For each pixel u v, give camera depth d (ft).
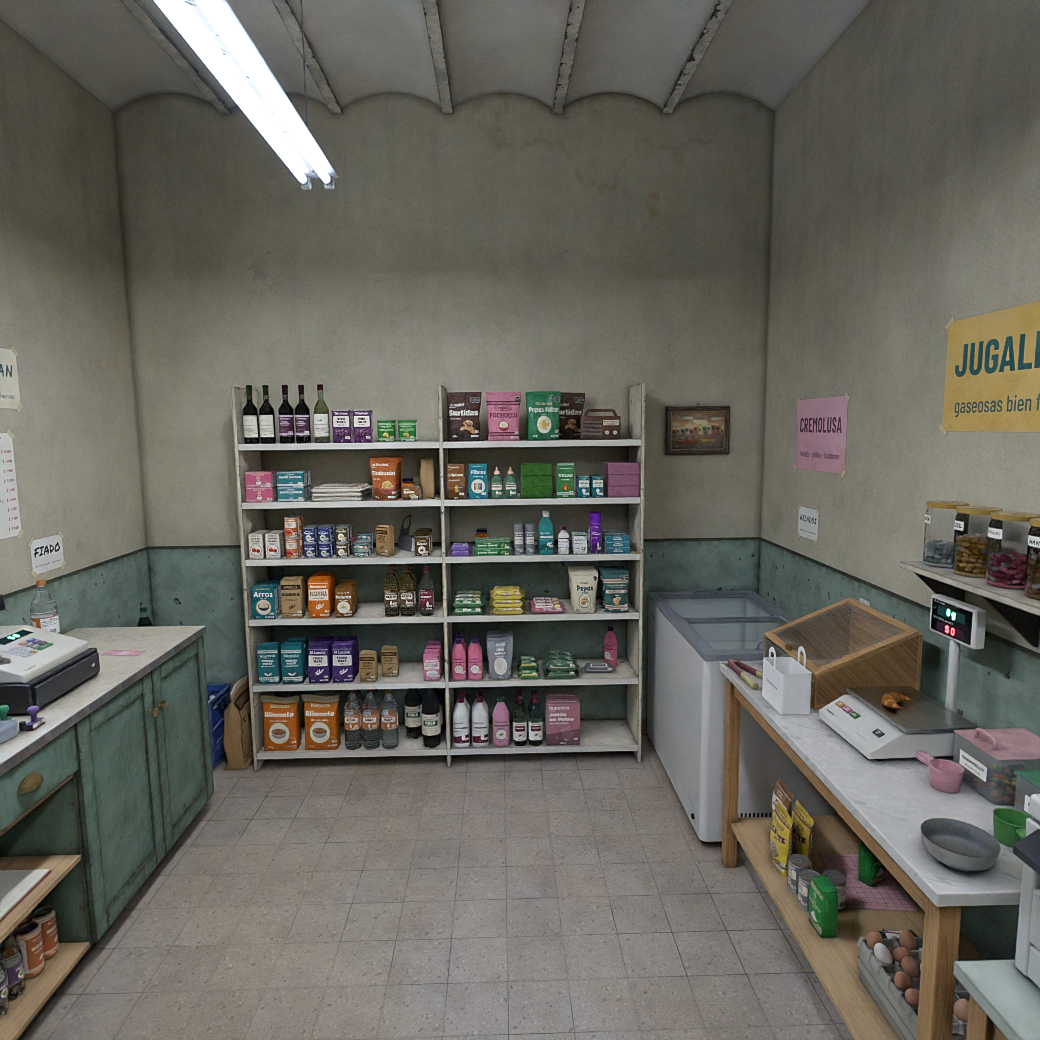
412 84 11.453
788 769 9.579
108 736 8.028
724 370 12.557
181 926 8.335
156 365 12.295
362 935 8.153
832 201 9.995
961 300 7.253
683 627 10.612
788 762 9.566
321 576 11.949
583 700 13.256
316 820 10.566
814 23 9.733
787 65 10.804
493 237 12.171
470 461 12.643
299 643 12.023
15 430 9.255
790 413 11.534
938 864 4.946
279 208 12.022
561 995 7.259
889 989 6.089
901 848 5.138
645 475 12.756
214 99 11.289
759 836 8.928
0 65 9.071
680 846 9.808
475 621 11.870
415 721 12.503
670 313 12.408
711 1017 6.968
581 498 11.654
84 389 10.814
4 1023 6.618
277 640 12.961
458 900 8.739
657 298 12.370
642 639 13.137
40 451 9.754
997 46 6.683
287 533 11.663
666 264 12.302
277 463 12.560
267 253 12.108
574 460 12.689
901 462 8.375
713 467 12.769
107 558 11.381
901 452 8.372
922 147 7.876
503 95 11.887
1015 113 6.465
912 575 8.184
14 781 6.437
